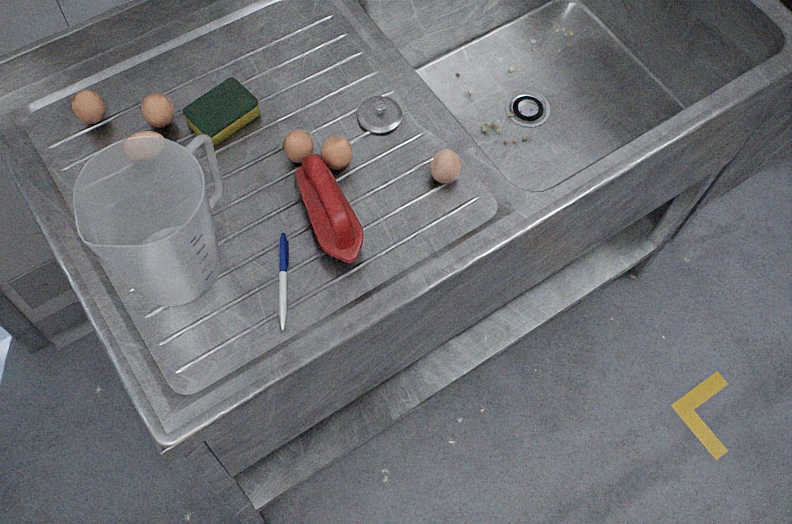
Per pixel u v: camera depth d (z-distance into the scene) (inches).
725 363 78.17
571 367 77.34
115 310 40.33
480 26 63.02
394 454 72.82
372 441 73.28
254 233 42.93
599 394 76.21
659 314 80.28
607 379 76.93
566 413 75.23
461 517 70.54
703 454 73.98
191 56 48.26
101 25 46.17
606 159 45.75
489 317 70.84
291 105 46.90
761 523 71.35
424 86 47.62
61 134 45.32
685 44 58.69
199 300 41.03
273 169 44.83
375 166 45.20
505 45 63.85
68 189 43.70
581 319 79.69
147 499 70.15
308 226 43.14
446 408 74.98
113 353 39.23
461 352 69.24
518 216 43.79
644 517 71.18
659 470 73.14
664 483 72.62
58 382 74.61
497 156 58.94
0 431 72.33
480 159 45.40
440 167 43.21
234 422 39.75
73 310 74.06
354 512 70.36
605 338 78.86
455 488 71.66
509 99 61.32
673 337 79.21
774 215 86.18
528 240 44.78
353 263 42.35
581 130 60.33
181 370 39.25
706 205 78.29
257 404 39.64
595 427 74.73
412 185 44.72
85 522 69.08
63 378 74.80
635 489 72.27
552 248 50.12
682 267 82.83
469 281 45.19
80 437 72.37
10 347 75.96
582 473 72.73
